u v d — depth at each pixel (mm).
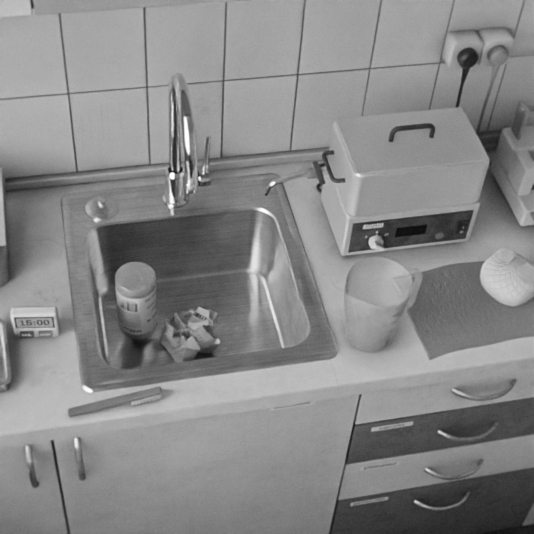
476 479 2180
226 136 2046
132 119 1962
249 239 2079
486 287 1881
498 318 1864
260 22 1859
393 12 1908
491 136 2199
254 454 1900
